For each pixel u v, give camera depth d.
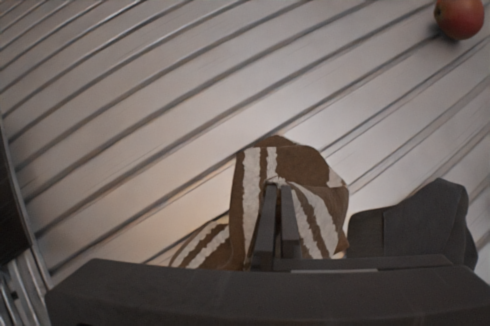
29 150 0.323
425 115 0.315
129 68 0.349
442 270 0.061
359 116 0.317
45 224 0.294
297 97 0.327
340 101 0.323
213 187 0.300
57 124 0.331
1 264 0.246
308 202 0.188
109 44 0.371
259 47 0.349
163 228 0.289
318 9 0.366
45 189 0.319
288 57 0.343
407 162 0.299
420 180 0.292
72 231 0.291
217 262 0.270
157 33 0.364
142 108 0.331
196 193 0.299
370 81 0.330
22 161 0.320
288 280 0.063
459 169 0.294
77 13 0.389
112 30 0.372
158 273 0.066
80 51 0.364
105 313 0.053
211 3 0.376
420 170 0.296
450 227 0.253
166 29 0.366
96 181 0.307
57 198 0.303
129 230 0.290
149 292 0.058
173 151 0.326
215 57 0.347
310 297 0.056
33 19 0.395
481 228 0.272
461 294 0.050
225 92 0.332
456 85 0.326
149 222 0.292
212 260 0.274
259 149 0.290
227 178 0.302
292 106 0.324
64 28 0.381
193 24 0.371
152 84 0.340
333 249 0.250
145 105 0.332
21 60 0.369
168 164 0.309
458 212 0.261
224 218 0.302
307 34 0.368
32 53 0.371
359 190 0.293
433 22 0.358
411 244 0.262
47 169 0.314
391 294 0.054
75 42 0.370
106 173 0.309
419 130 0.309
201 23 0.378
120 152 0.316
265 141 0.298
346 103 0.322
